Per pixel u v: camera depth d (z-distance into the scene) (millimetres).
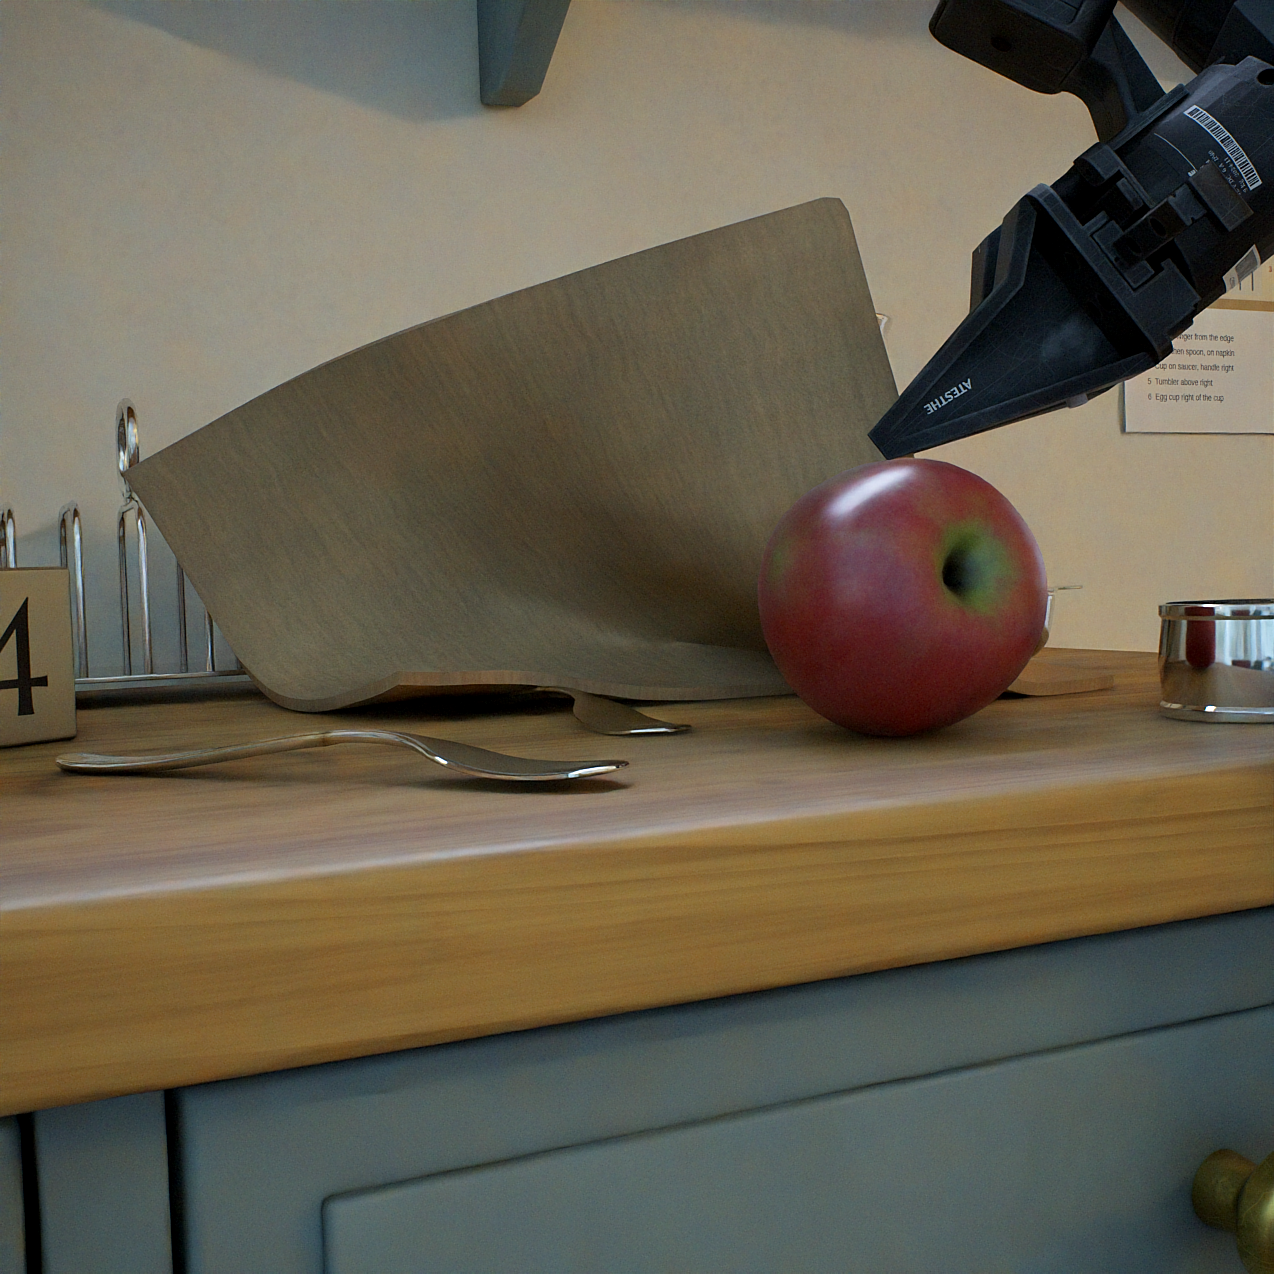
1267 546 1033
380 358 550
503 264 802
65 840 288
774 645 406
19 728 456
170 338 732
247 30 744
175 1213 271
